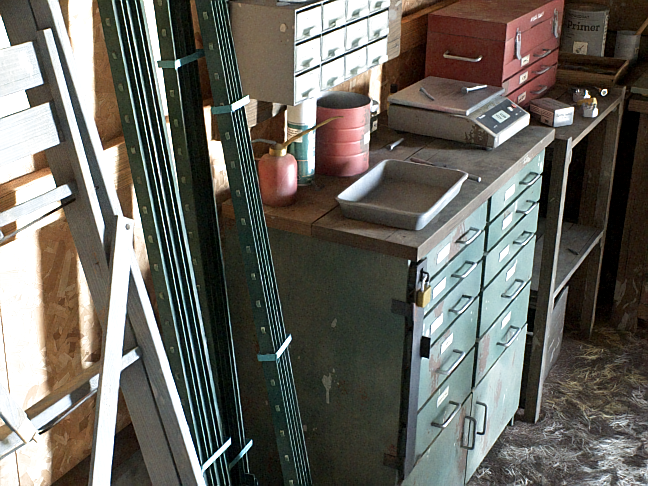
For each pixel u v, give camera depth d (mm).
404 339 2241
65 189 1673
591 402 3366
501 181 2540
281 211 2292
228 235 2363
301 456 2219
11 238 1789
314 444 2453
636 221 3656
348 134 2465
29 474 2021
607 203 3551
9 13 1658
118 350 1703
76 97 1661
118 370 1701
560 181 2950
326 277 2276
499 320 2826
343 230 2203
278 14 2140
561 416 3296
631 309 3774
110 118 2019
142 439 1903
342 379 2349
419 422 2404
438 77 2959
